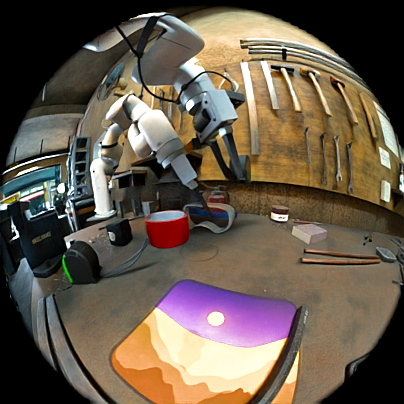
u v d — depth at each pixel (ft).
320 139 0.936
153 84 0.410
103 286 0.445
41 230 0.338
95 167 1.449
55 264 0.394
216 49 0.916
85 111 4.199
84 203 2.432
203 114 0.539
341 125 0.647
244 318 0.347
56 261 0.422
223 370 0.178
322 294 0.347
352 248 0.575
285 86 0.844
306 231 0.843
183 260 0.727
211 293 0.475
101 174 1.569
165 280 0.558
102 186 1.641
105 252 0.750
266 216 1.592
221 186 1.869
